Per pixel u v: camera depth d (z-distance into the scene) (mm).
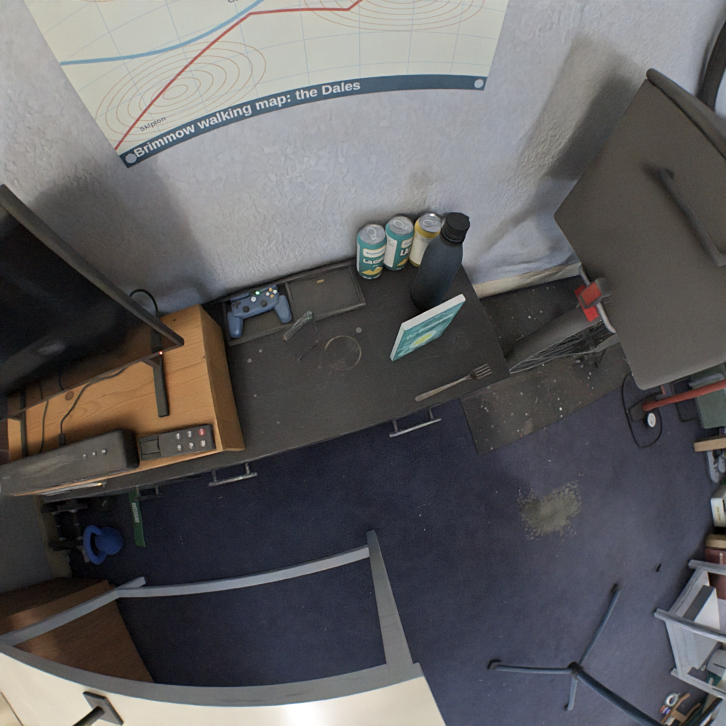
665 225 286
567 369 1235
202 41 208
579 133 476
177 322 597
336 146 449
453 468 1128
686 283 282
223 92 291
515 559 1021
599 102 380
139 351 467
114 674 571
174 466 642
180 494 1079
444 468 1128
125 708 184
